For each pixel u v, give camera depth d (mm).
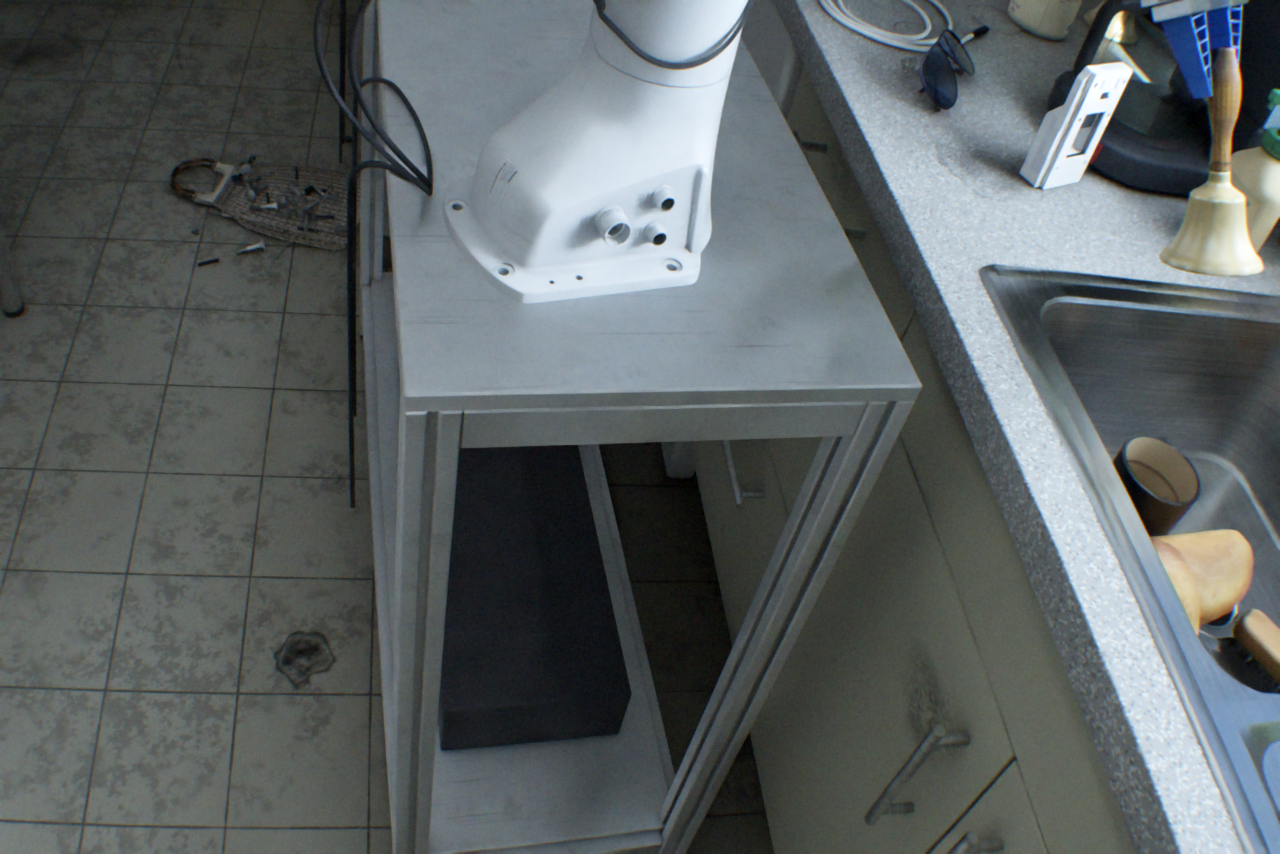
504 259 780
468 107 926
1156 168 1061
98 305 1971
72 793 1363
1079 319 937
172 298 2019
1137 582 704
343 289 2120
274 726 1492
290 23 2783
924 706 972
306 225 2191
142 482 1724
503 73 975
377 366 1786
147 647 1531
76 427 1772
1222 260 757
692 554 1838
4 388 1796
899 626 1029
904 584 1022
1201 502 1037
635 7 693
